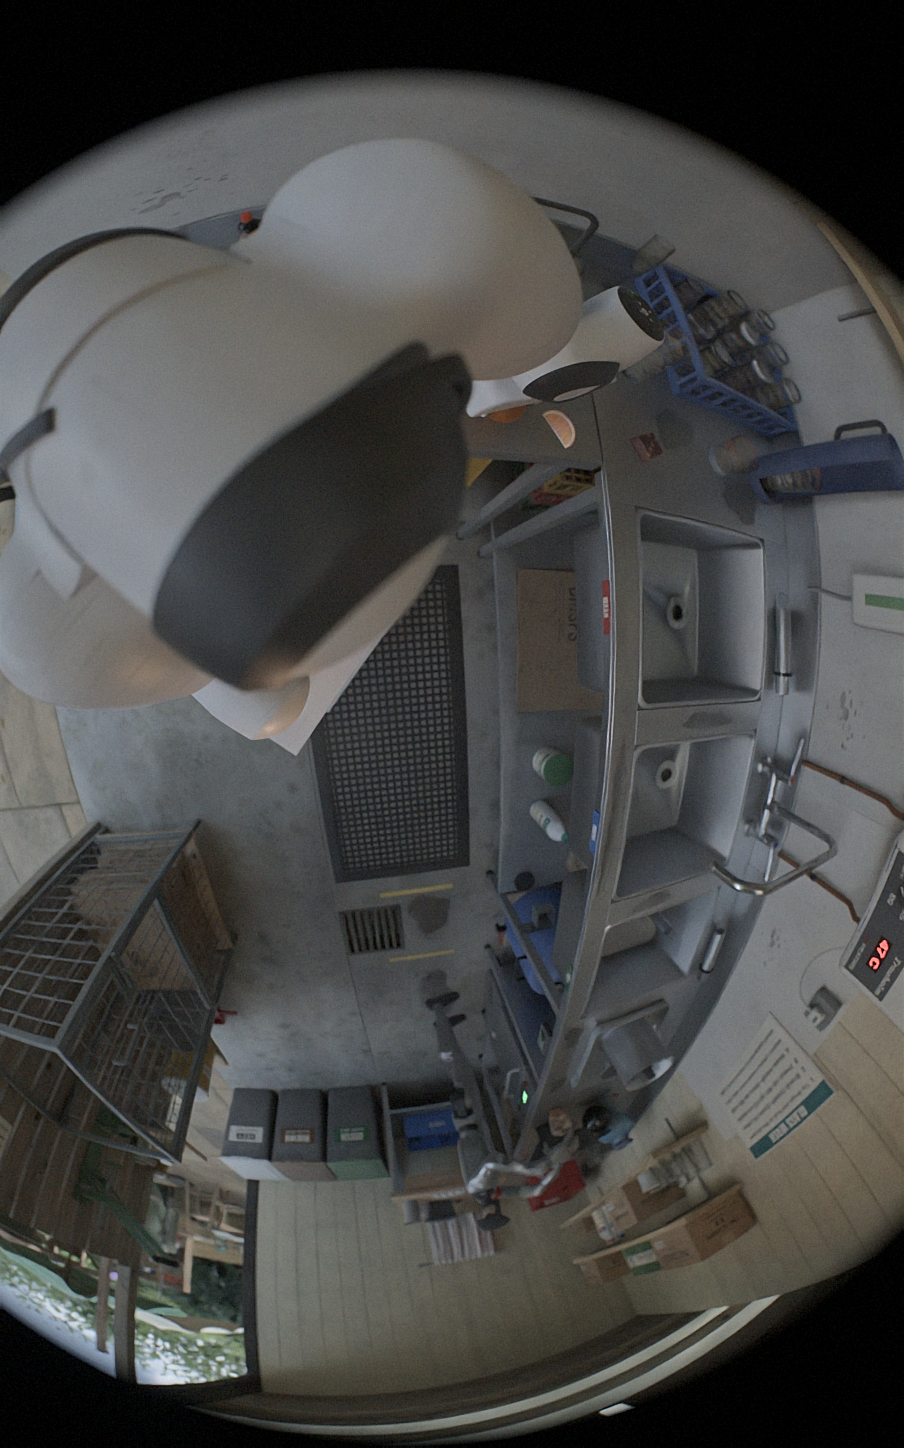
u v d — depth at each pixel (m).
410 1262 1.298
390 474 0.073
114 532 0.071
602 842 0.804
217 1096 2.296
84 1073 0.560
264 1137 1.883
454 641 1.523
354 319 0.063
